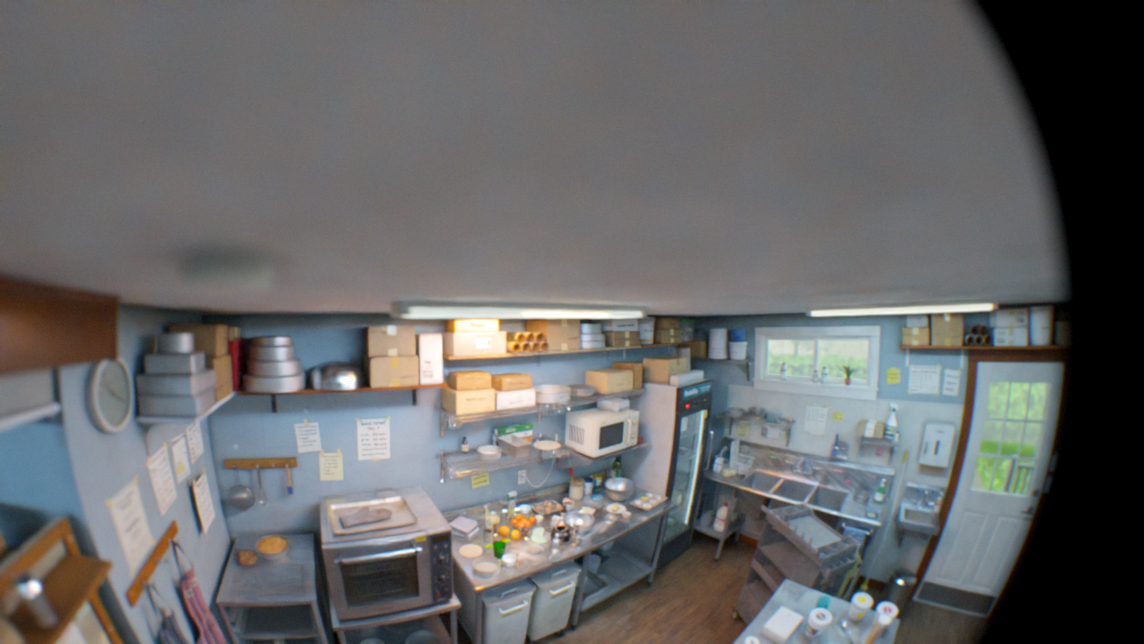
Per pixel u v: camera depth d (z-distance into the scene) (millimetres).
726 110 108
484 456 2153
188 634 828
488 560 1789
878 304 975
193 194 193
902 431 1176
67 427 542
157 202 192
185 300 898
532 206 264
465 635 1942
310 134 147
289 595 1304
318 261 463
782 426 2096
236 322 1849
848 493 1486
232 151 150
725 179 176
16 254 208
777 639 685
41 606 215
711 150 145
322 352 2042
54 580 327
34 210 138
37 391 452
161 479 1048
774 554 1416
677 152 155
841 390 1761
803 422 2084
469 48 96
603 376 2509
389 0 73
